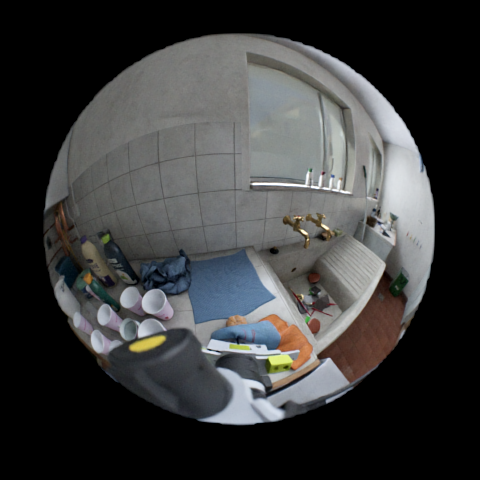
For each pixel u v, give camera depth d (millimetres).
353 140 457
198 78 168
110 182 272
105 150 188
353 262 550
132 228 405
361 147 478
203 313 296
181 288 357
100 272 226
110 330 109
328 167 608
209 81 193
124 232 397
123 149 235
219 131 334
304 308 523
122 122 163
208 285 399
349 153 564
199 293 364
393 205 711
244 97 271
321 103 357
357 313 213
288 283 750
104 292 167
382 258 579
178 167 362
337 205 677
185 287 367
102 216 312
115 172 265
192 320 269
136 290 256
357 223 950
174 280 371
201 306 318
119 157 243
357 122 339
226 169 415
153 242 470
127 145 236
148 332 164
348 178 673
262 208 535
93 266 199
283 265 644
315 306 523
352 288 429
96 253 218
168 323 241
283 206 559
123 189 316
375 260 437
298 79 235
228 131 341
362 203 810
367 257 502
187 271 433
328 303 512
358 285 412
